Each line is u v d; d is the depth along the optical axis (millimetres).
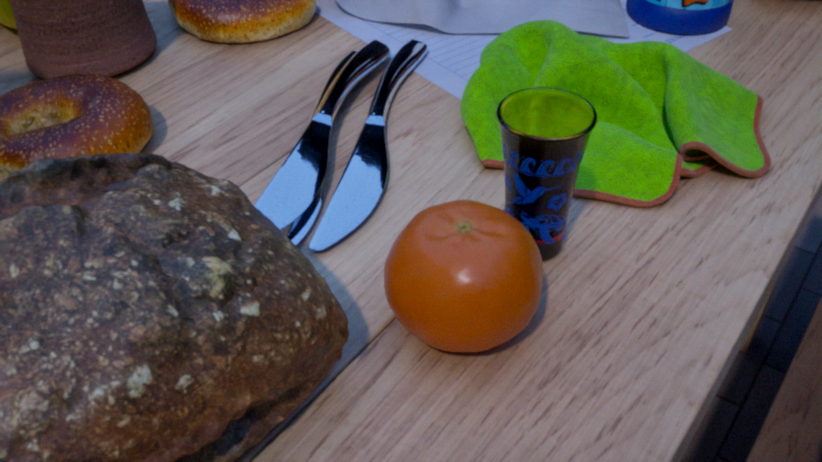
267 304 267
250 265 268
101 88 433
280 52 527
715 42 526
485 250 291
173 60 522
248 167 424
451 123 454
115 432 230
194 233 266
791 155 423
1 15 534
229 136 448
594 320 333
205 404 250
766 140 435
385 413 298
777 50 517
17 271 236
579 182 399
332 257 367
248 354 259
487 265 289
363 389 307
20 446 218
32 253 240
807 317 1305
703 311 335
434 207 316
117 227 255
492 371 313
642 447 284
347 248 372
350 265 362
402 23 556
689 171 403
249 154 434
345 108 469
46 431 221
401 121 457
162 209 267
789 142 433
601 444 285
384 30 548
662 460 279
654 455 281
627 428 290
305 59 518
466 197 400
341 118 461
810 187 401
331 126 434
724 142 417
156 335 238
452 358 318
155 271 249
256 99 480
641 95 426
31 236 243
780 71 495
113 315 236
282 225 368
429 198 400
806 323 1295
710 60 507
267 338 264
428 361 317
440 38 537
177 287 250
